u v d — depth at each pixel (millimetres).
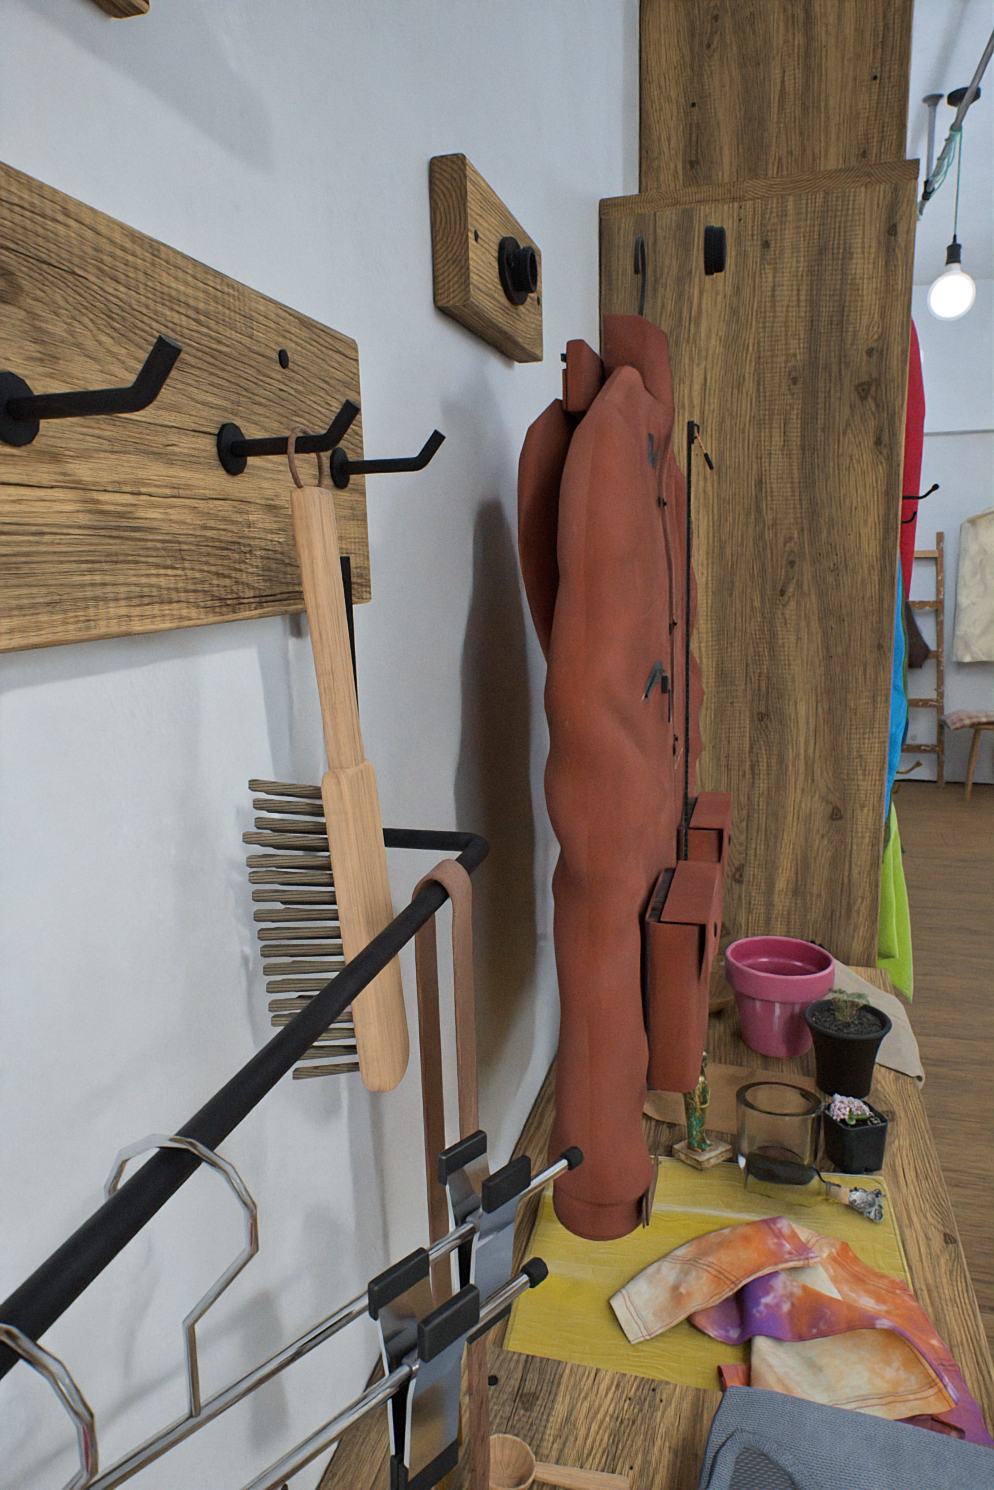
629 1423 671
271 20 529
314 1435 287
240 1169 531
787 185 1396
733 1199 1018
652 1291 878
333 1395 658
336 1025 646
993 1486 574
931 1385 762
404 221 723
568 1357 824
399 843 591
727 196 1420
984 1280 1976
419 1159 813
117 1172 281
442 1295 557
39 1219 383
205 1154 272
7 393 320
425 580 788
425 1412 313
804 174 1388
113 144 408
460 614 879
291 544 517
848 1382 768
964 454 5664
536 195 1105
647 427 822
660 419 837
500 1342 844
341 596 462
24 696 368
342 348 571
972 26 2694
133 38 418
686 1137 1131
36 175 366
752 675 1547
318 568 444
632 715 665
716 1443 608
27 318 332
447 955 870
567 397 793
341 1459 650
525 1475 630
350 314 637
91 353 363
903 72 1723
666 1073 781
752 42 1776
